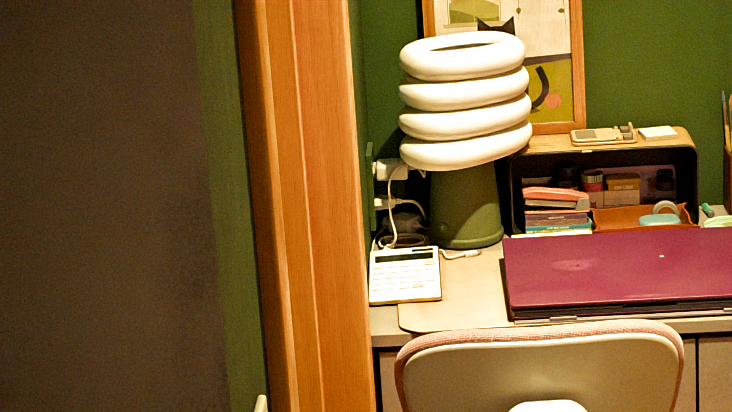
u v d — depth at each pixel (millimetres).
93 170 1078
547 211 2677
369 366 2286
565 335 2173
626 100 2731
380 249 2680
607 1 2685
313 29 2151
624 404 2229
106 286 1101
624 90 2726
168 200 1081
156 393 1122
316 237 2233
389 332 2356
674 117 2736
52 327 1111
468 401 2221
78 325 1110
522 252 2519
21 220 1090
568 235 2569
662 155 2747
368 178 2644
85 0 1045
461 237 2645
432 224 2677
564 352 2178
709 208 2728
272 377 1325
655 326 2203
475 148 2555
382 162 2671
